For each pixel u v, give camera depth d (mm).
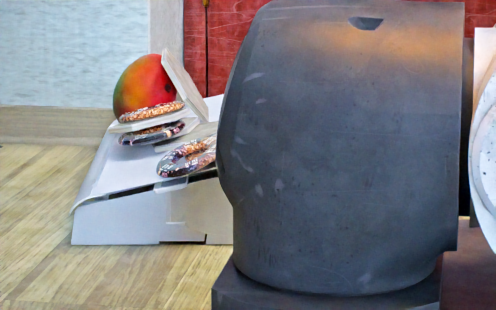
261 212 891
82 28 2248
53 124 2271
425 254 884
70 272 1601
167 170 1665
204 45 2492
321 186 865
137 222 1704
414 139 848
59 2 2247
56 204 1901
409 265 883
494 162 819
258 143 878
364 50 866
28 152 2219
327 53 870
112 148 1922
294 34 883
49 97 2279
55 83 2273
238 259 925
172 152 1716
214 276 1586
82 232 1706
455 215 863
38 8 2255
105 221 1703
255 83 877
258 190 891
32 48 2269
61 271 1605
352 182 860
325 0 911
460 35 863
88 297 1514
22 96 2287
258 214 893
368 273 874
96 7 2237
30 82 2280
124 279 1576
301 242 875
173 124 1832
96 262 1639
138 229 1706
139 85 1934
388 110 851
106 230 1706
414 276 896
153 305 1488
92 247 1700
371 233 864
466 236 1092
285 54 877
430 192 853
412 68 855
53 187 1994
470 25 2400
